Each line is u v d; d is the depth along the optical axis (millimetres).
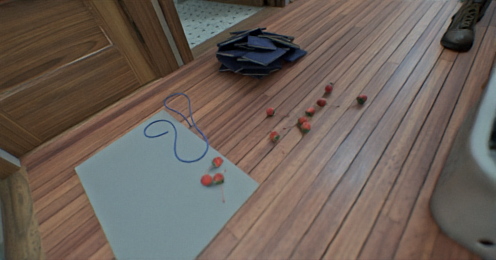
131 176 686
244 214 546
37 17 705
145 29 942
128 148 780
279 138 689
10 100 738
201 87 995
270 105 830
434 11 1179
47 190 700
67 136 887
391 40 1033
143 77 1053
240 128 766
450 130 628
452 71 809
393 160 588
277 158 651
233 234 516
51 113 841
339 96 810
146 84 1084
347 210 515
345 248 461
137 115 916
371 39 1068
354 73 893
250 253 481
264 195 574
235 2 1790
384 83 820
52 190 696
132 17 884
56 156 810
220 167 659
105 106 981
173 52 1111
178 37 1075
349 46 1053
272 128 744
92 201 642
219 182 594
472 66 812
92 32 832
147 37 963
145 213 588
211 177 601
